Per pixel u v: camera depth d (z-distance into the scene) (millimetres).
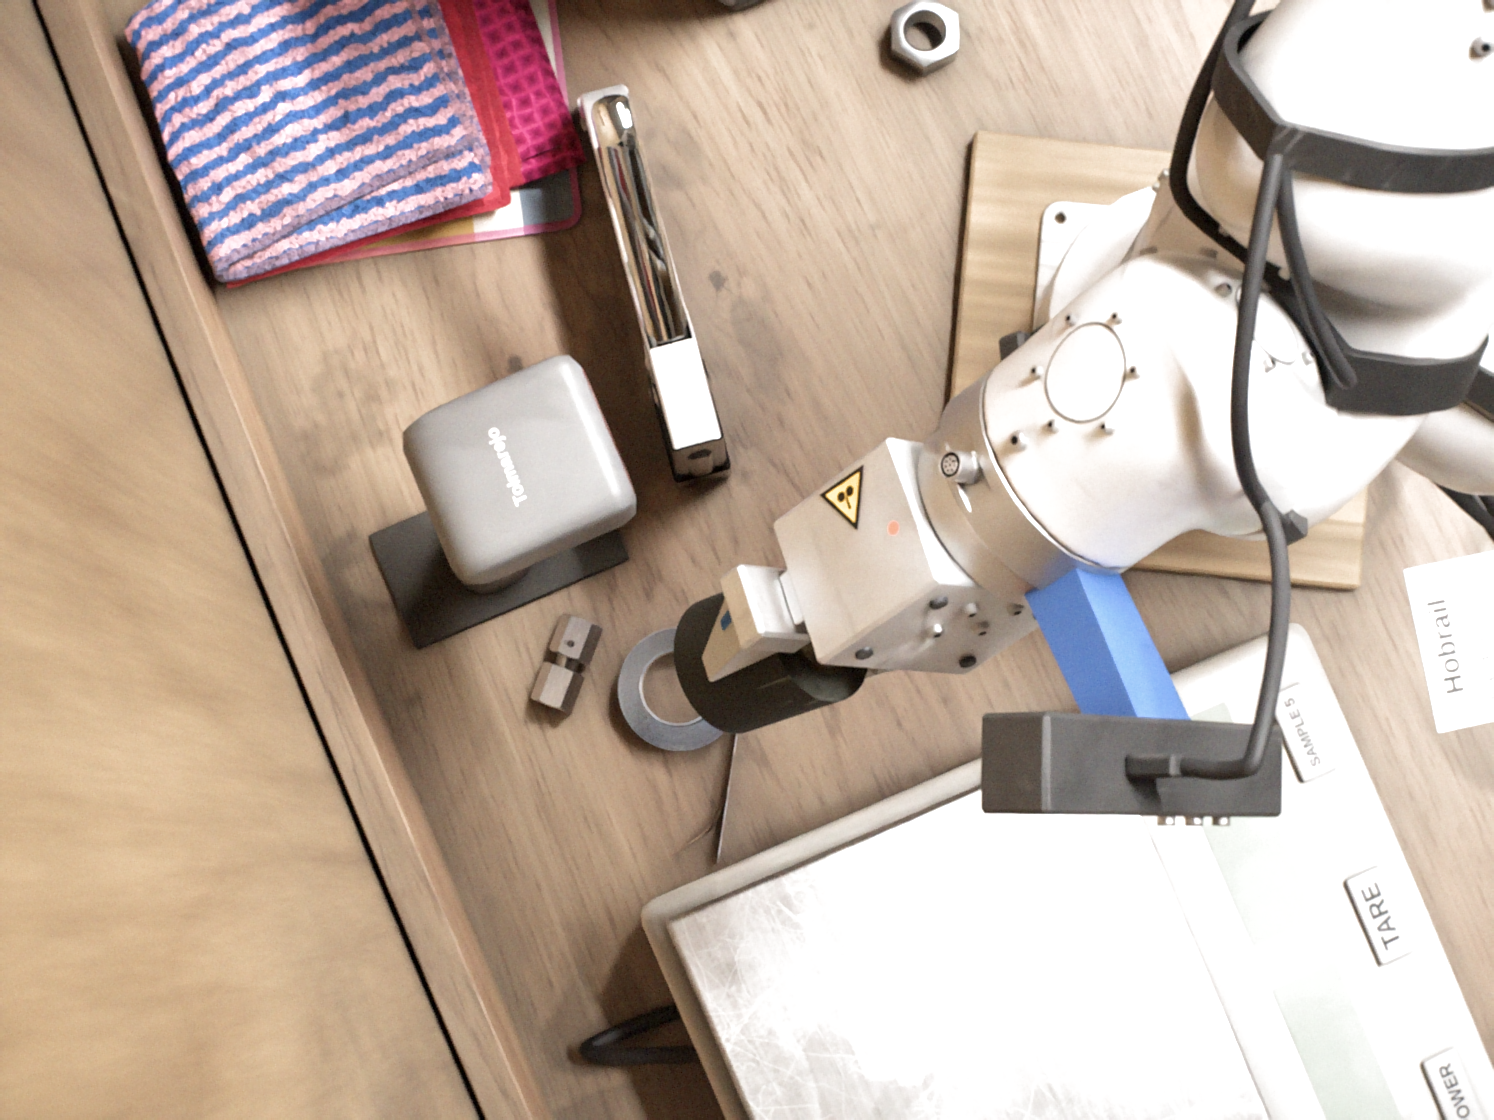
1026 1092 1085
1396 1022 1101
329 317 1193
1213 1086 1085
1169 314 783
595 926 1165
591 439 993
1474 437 899
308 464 1186
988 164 1188
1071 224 1180
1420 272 779
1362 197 749
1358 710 1175
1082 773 778
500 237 1195
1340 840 1109
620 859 1168
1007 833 1096
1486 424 894
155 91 1177
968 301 1182
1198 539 1171
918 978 1090
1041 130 1202
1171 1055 1086
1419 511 1184
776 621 875
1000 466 819
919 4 1192
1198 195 909
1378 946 1101
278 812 926
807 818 1170
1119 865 1095
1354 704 1175
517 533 991
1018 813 773
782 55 1206
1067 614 828
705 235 1197
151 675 805
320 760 1076
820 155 1201
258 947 791
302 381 1190
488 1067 1080
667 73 1205
